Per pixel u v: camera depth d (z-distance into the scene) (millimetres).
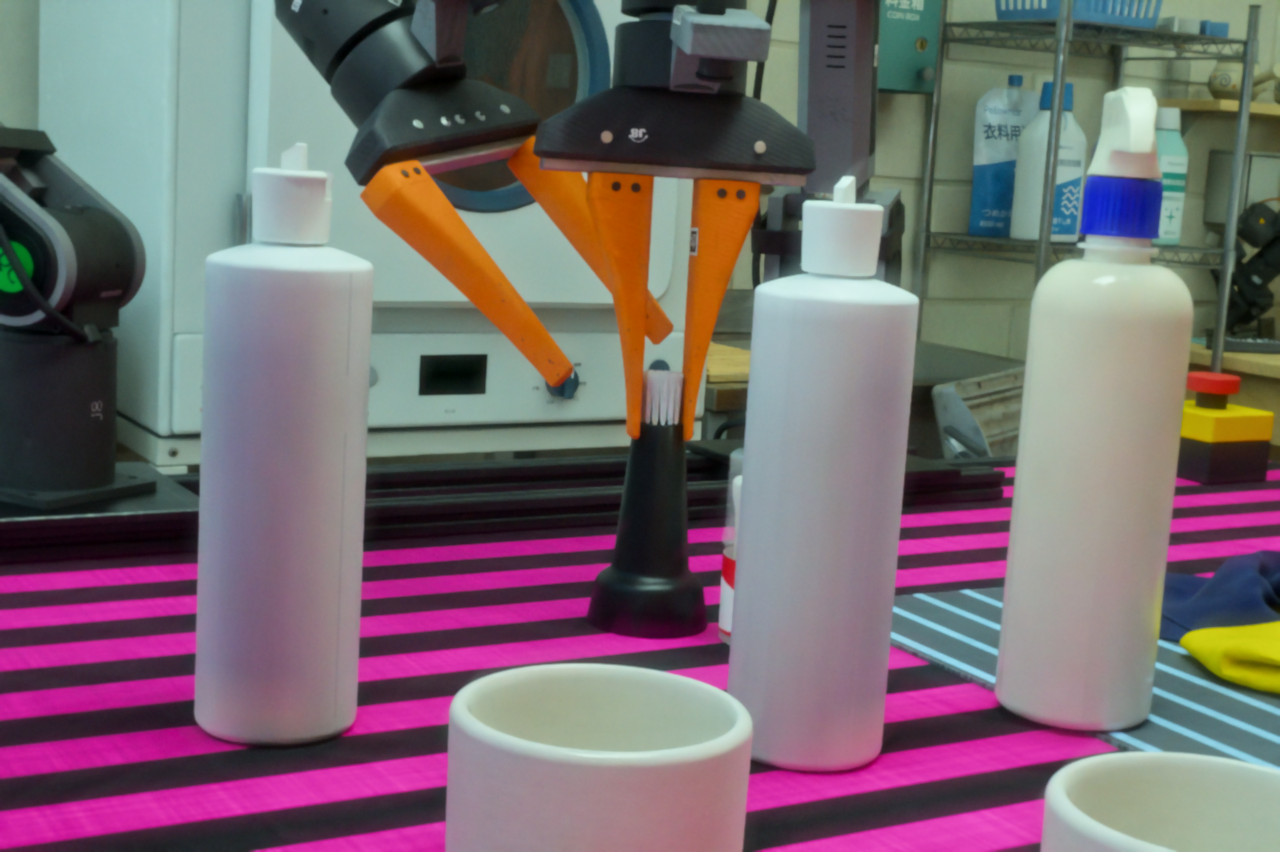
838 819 642
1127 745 737
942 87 3012
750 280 2874
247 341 656
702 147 844
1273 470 1472
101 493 968
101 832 591
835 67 1163
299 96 1779
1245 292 3284
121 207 1895
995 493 1265
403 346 1917
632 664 817
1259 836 547
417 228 834
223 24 1771
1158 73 3264
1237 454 1393
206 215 1793
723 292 860
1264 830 546
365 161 844
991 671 833
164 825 600
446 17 876
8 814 601
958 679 825
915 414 2424
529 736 604
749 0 2793
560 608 906
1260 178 3311
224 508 668
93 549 946
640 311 852
